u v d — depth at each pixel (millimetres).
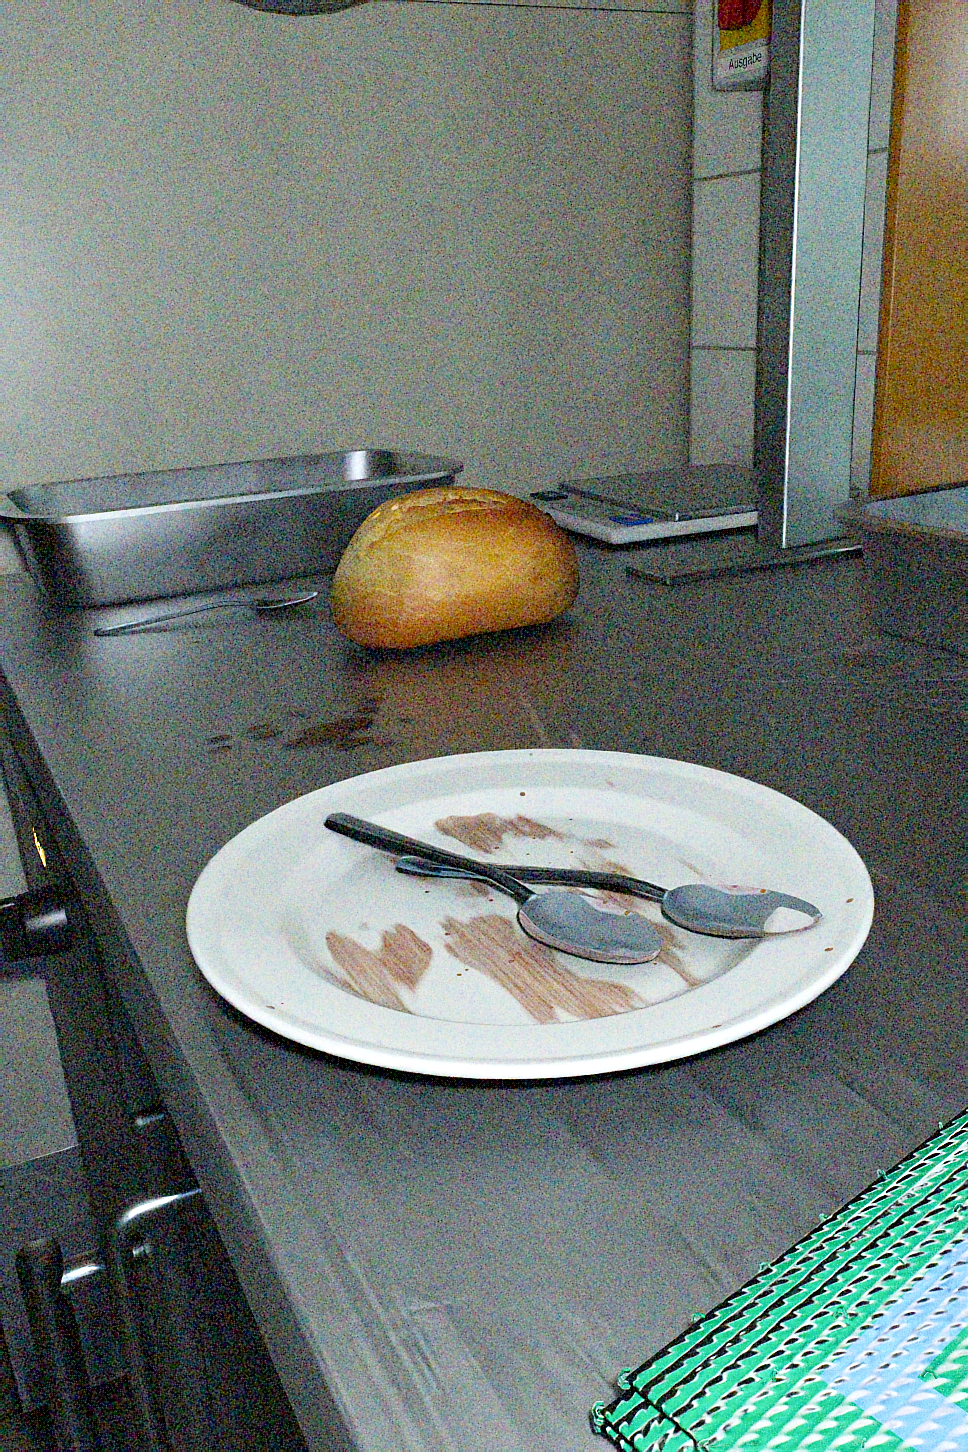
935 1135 257
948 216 958
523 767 452
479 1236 252
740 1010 295
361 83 1044
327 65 1028
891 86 916
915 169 931
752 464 1147
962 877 389
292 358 1087
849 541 849
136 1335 503
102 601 792
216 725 564
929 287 970
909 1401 197
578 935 349
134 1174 594
